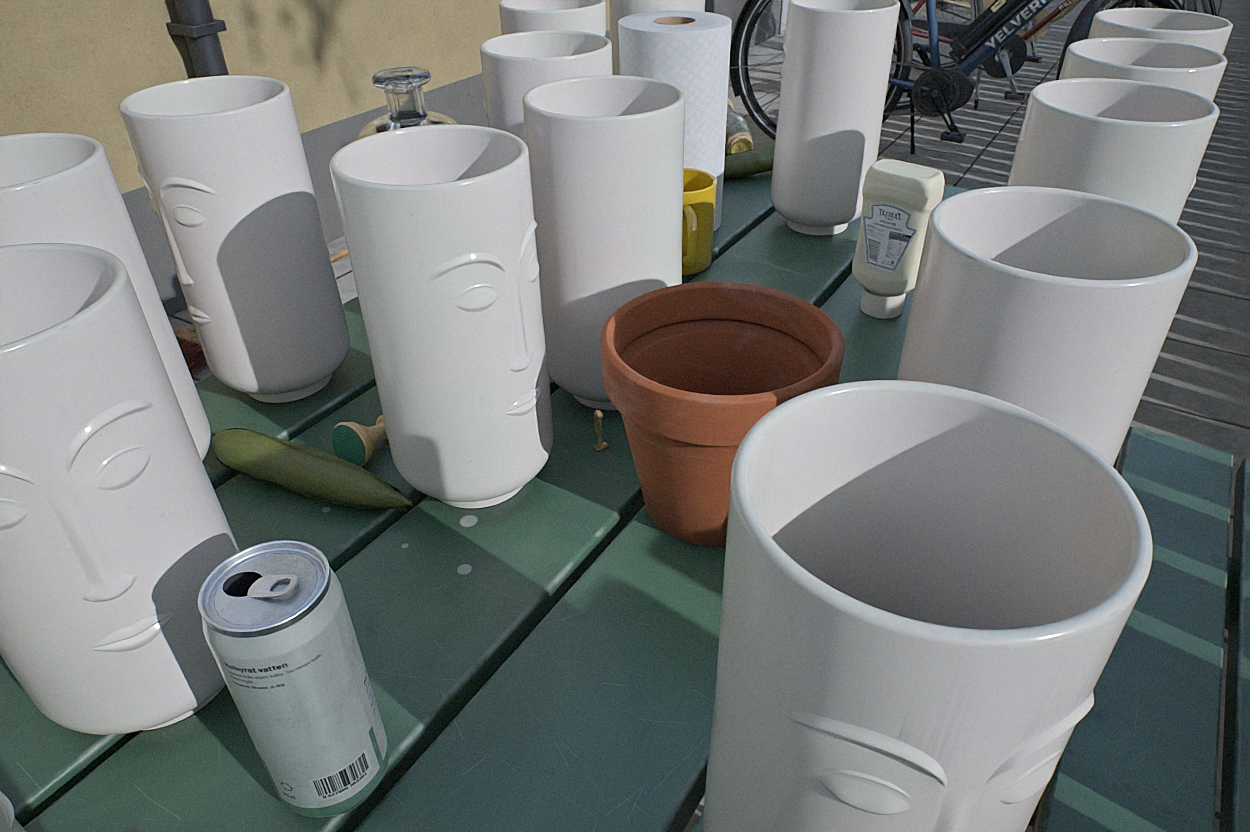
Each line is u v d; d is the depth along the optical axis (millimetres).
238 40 2336
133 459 378
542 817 428
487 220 483
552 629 527
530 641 520
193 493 421
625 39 910
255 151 607
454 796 437
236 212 619
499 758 455
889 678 216
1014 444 284
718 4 4609
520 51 795
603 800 435
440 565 574
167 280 2363
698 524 569
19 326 418
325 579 364
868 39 872
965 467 301
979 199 443
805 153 947
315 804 411
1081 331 366
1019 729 224
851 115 914
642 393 500
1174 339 2225
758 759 273
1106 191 562
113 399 363
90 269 403
